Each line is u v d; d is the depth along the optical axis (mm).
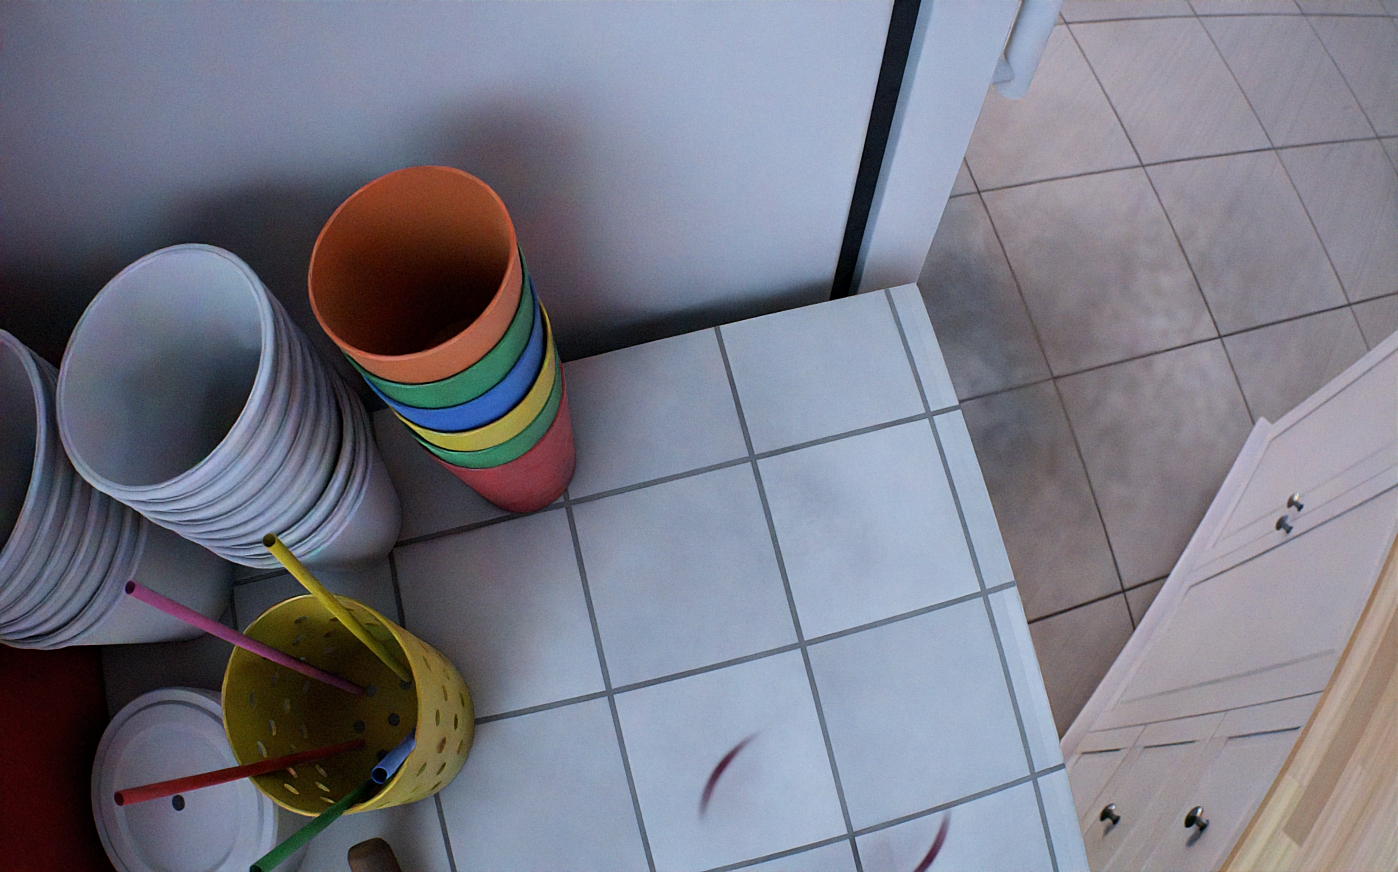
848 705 531
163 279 366
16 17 259
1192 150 1592
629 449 578
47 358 468
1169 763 879
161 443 403
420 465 579
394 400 384
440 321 452
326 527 428
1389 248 1532
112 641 446
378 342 408
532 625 549
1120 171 1576
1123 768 990
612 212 508
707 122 452
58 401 336
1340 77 1662
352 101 372
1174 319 1489
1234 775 721
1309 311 1491
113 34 288
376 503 486
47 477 338
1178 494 1399
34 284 405
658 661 541
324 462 406
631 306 615
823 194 540
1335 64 1676
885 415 581
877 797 515
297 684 499
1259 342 1474
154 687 540
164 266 360
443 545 564
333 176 414
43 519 338
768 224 559
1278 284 1507
